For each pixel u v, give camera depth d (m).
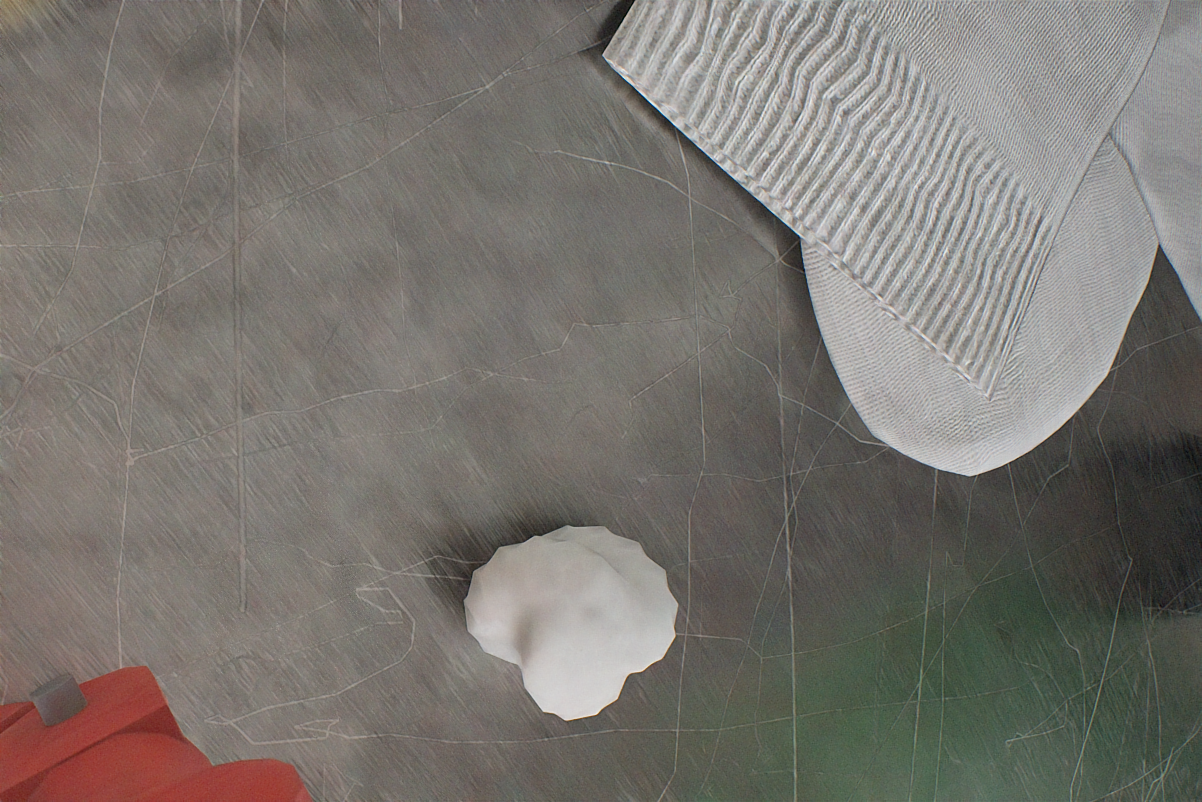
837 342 0.218
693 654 0.220
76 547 0.185
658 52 0.199
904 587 0.234
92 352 0.182
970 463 0.231
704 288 0.211
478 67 0.194
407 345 0.196
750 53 0.203
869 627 0.232
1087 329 0.236
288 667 0.197
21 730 0.108
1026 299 0.227
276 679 0.197
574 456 0.208
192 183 0.183
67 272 0.179
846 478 0.226
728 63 0.202
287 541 0.195
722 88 0.202
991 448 0.232
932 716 0.241
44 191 0.176
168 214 0.182
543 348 0.203
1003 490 0.239
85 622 0.187
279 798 0.069
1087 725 0.257
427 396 0.198
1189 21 0.234
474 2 0.192
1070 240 0.232
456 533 0.203
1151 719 0.264
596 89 0.200
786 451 0.221
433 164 0.193
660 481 0.213
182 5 0.179
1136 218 0.238
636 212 0.205
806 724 0.231
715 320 0.213
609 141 0.202
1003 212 0.223
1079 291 0.234
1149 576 0.257
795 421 0.221
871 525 0.229
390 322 0.195
